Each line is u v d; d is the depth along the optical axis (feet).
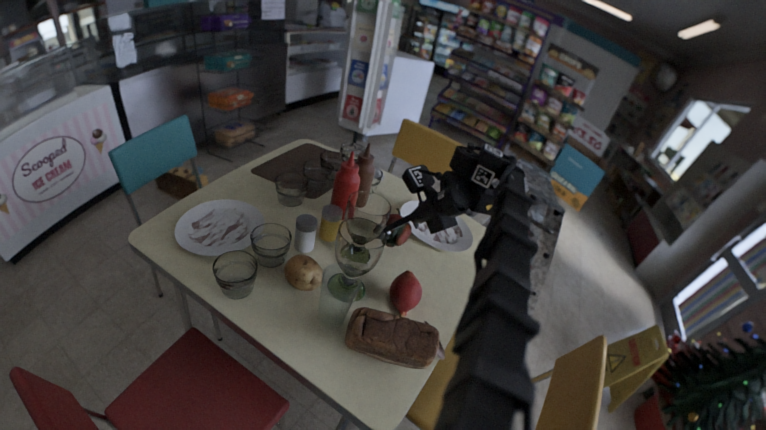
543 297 5.408
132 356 4.655
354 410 1.762
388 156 7.813
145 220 6.226
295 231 2.231
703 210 3.311
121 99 5.152
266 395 2.728
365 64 4.323
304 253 2.342
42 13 10.239
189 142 3.493
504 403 0.549
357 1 3.241
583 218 7.551
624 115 8.780
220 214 2.550
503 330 0.634
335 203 2.421
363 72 4.480
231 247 2.298
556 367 2.168
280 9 5.636
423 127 3.245
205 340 2.983
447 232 2.522
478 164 1.172
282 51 6.977
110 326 4.920
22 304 5.203
